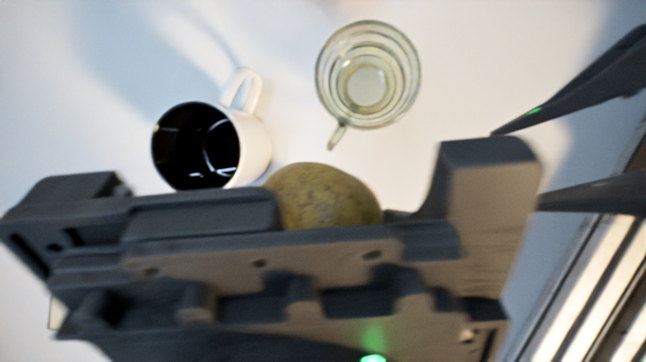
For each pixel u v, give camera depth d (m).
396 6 0.374
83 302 0.071
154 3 0.394
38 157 0.424
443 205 0.085
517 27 0.366
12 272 0.442
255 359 0.073
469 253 0.094
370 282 0.072
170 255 0.066
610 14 0.358
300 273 0.070
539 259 0.387
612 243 0.340
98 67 0.407
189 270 0.069
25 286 0.442
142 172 0.415
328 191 0.174
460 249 0.069
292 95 0.392
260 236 0.067
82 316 0.069
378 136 0.388
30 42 0.411
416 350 0.078
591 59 0.363
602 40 0.360
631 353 0.349
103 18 0.401
